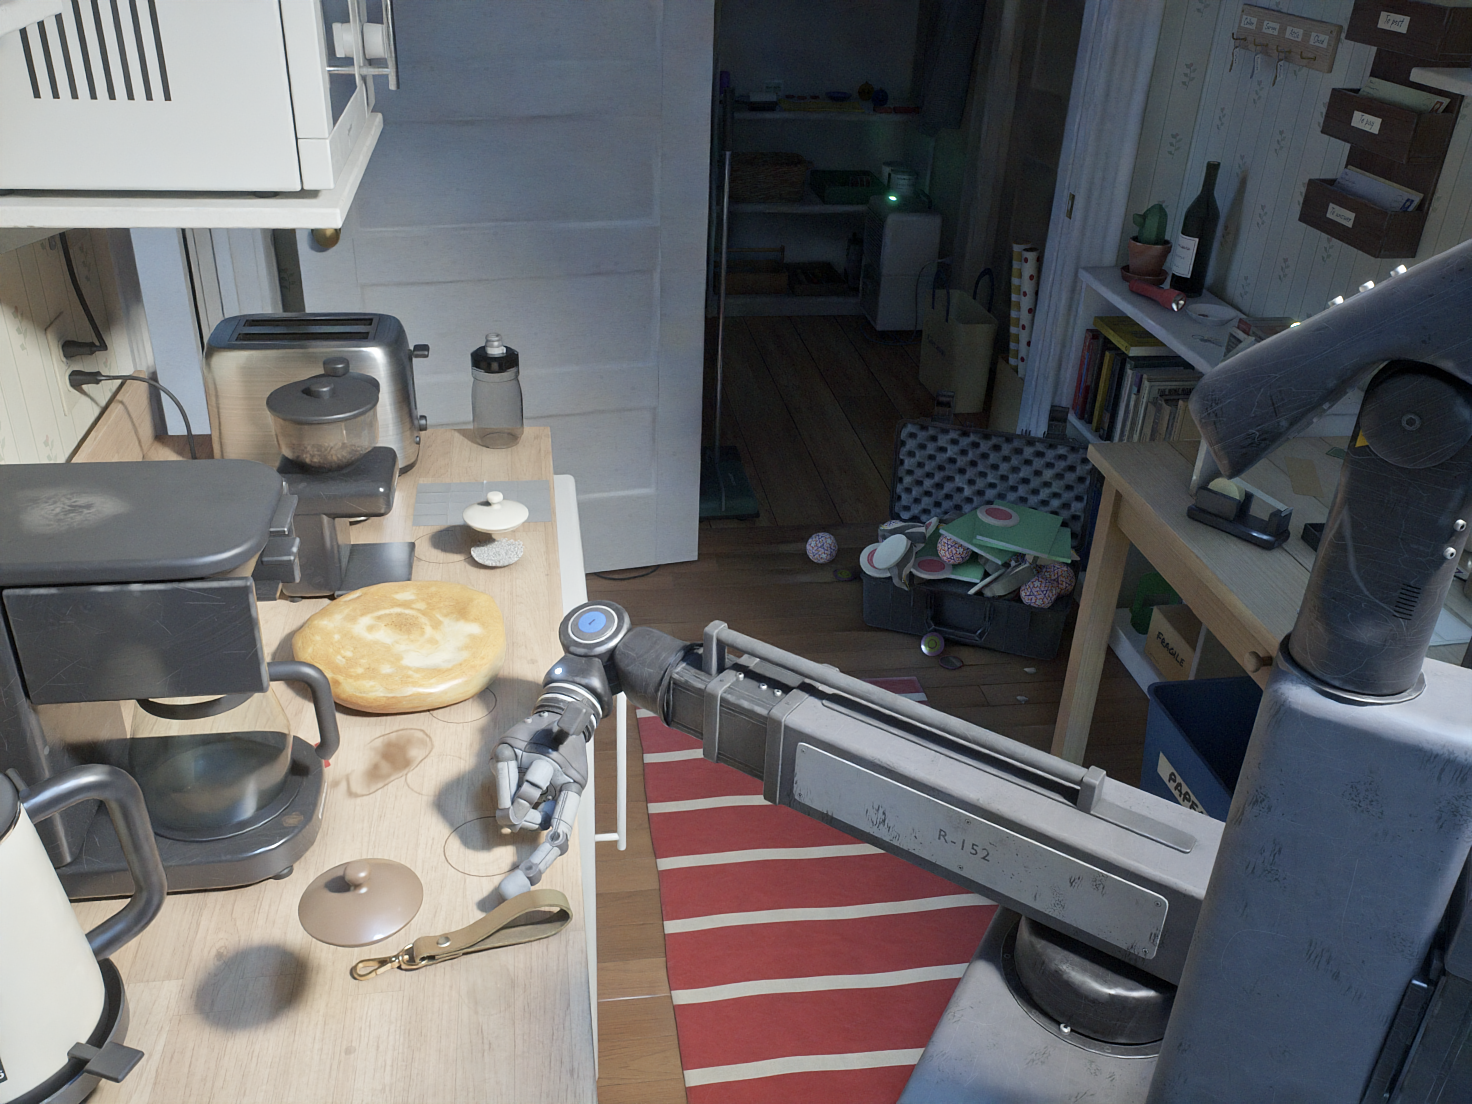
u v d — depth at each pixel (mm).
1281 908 694
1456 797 623
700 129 2895
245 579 945
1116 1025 969
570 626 1209
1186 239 2941
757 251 5267
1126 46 2999
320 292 2813
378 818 1169
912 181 5112
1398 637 619
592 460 3217
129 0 1153
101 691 968
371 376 1612
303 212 1248
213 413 1703
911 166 5262
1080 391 3268
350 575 1514
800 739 1064
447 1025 970
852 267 5375
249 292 2842
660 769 2665
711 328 5110
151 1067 929
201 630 955
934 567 3089
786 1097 1981
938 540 3232
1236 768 2603
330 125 1251
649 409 3196
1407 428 570
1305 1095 737
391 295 2873
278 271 2951
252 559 1007
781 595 3311
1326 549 632
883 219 4866
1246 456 607
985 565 3103
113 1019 932
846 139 5299
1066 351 3356
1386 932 670
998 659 3087
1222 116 3014
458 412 3039
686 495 3334
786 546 3539
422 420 1844
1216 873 712
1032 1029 991
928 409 4455
